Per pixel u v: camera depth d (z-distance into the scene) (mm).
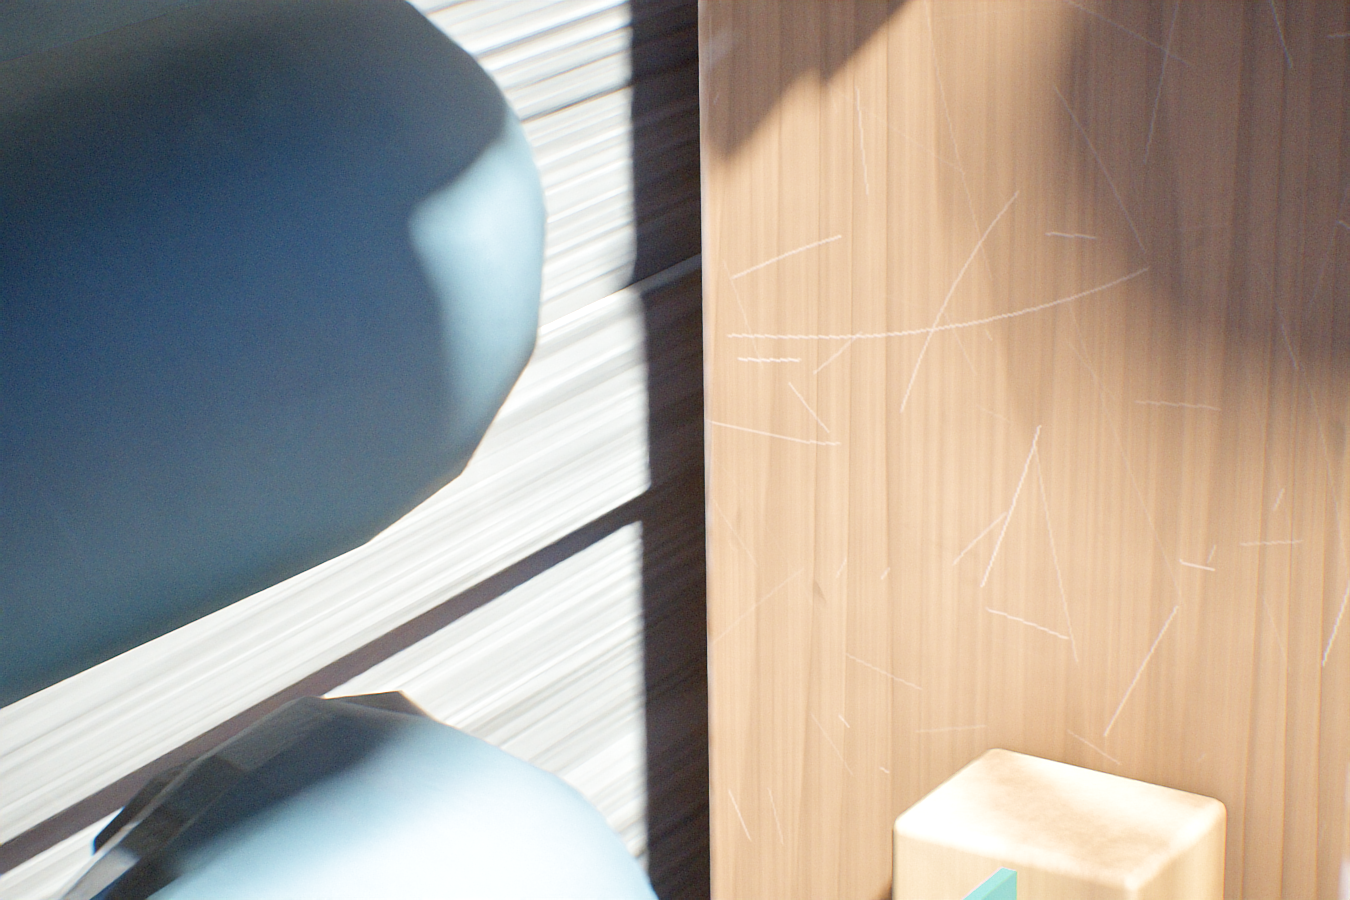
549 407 678
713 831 691
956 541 636
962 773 632
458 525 660
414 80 81
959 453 630
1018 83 599
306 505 81
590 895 84
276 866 82
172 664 596
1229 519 602
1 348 76
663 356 709
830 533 652
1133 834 606
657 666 742
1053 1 590
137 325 77
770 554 661
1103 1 584
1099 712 630
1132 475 611
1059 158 599
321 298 79
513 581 690
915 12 606
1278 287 583
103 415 77
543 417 677
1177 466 605
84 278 77
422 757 85
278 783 85
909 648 650
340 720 86
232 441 79
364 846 82
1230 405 595
